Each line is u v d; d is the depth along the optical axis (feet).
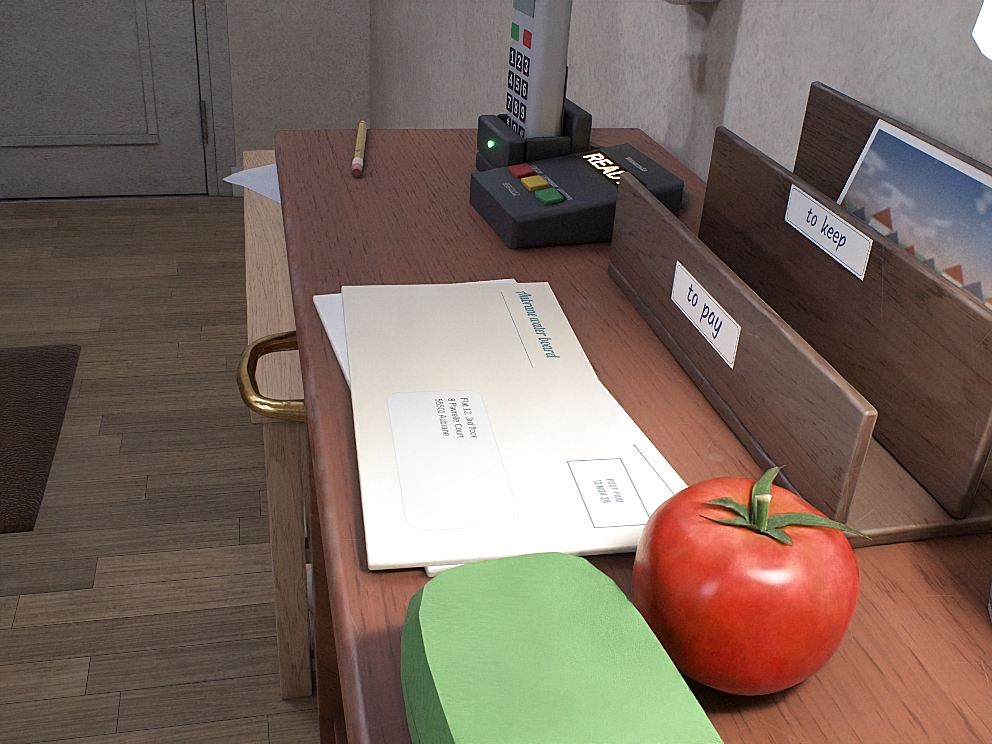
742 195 1.688
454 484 1.220
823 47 1.960
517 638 0.831
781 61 2.120
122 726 4.082
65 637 4.490
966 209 1.368
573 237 1.960
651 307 1.664
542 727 0.750
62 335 6.958
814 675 1.005
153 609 4.686
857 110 1.637
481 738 0.738
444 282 1.784
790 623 0.886
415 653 0.832
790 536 0.934
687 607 0.909
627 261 1.759
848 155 1.671
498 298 1.692
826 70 1.956
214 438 5.966
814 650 0.909
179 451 5.825
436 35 5.948
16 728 4.032
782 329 1.253
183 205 9.284
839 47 1.907
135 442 5.876
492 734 0.742
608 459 1.288
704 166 2.519
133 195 9.401
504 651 0.817
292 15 8.902
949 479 1.209
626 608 0.870
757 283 1.656
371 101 9.303
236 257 8.312
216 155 9.338
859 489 1.253
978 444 1.156
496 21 4.510
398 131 2.592
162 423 6.071
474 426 1.337
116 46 8.689
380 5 8.318
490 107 4.720
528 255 1.917
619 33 3.034
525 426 1.345
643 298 1.696
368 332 1.555
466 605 0.861
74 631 4.527
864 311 1.364
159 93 8.966
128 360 6.712
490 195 2.015
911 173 1.482
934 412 1.230
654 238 1.633
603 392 1.438
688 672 0.934
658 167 2.070
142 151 9.181
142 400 6.284
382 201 2.127
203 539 5.152
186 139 9.221
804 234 1.500
